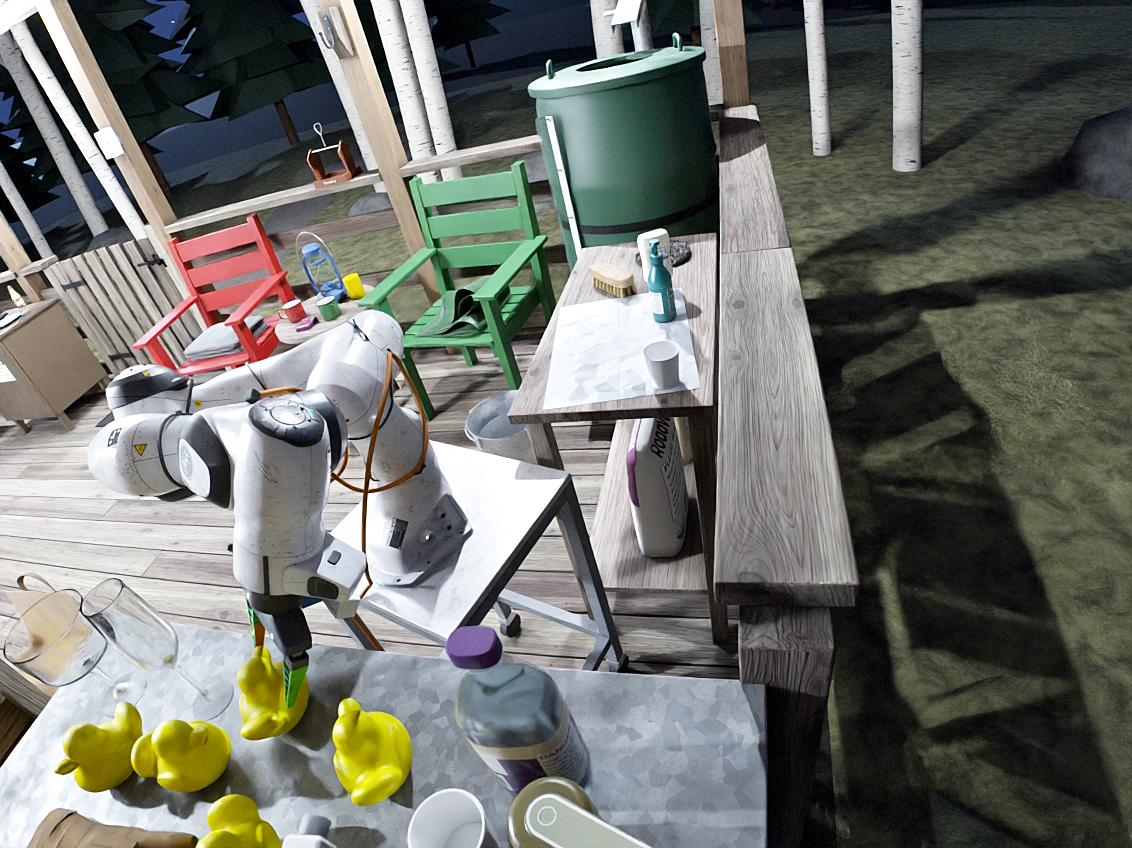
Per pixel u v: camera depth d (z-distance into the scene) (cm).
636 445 132.9
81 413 376.1
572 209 191.9
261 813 58.2
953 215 324.7
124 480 68.9
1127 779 104.6
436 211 268.9
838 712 134.7
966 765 117.6
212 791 61.1
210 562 225.4
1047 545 153.5
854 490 186.6
